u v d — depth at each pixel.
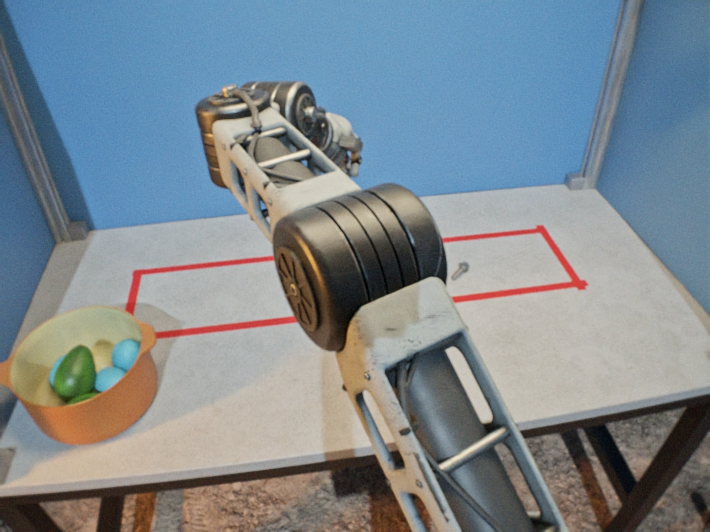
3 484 0.815
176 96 1.184
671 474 1.202
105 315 0.980
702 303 1.108
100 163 1.252
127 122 1.201
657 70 1.157
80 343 1.005
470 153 1.396
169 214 1.370
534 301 1.137
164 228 1.363
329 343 0.359
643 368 0.990
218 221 1.382
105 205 1.323
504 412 0.347
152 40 1.099
